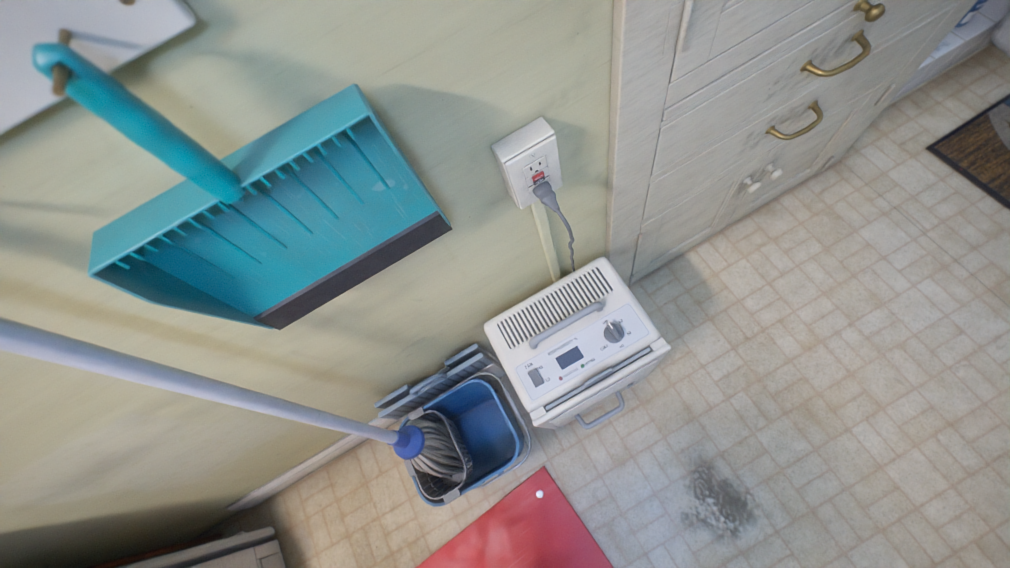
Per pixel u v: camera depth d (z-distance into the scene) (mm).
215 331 574
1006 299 1171
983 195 1277
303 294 499
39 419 544
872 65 883
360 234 476
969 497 1038
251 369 698
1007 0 1325
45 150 312
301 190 407
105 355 403
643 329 847
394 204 467
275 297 487
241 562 1131
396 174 441
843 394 1162
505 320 906
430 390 1078
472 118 490
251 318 490
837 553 1046
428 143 488
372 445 1347
